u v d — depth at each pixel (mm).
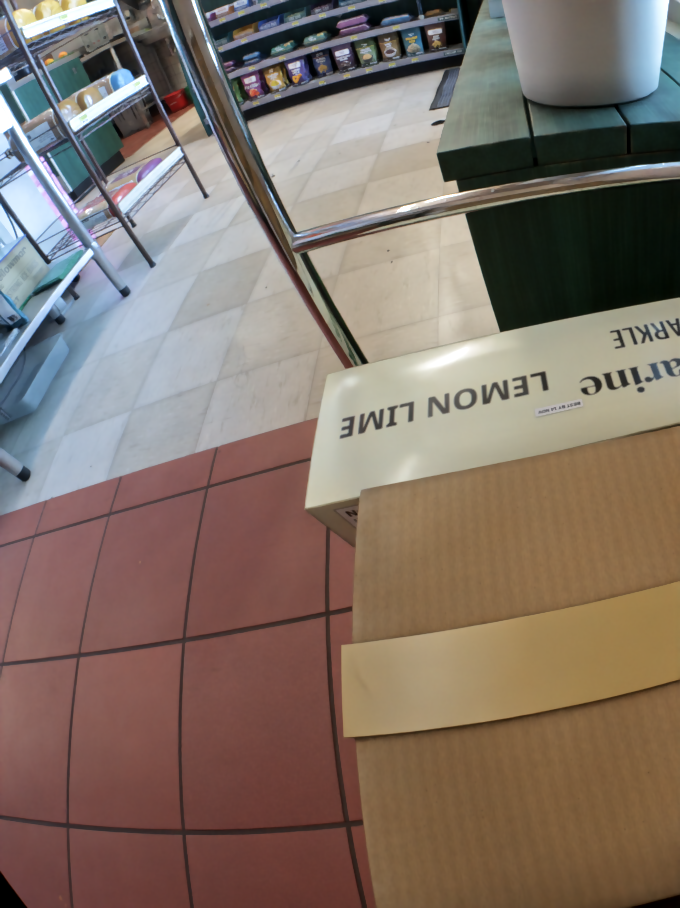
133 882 255
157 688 452
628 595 227
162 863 293
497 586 227
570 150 393
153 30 2258
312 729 479
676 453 284
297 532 661
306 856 369
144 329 968
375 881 131
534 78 398
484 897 135
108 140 1906
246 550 627
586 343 383
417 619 212
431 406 336
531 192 342
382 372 355
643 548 246
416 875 136
